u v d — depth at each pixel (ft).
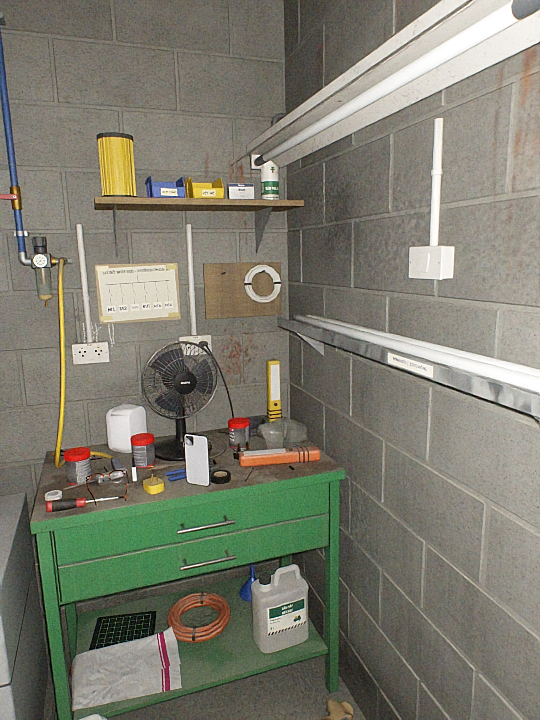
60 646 4.761
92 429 6.237
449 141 3.544
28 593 5.289
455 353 3.487
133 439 5.444
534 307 2.989
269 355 6.818
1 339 5.727
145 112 5.795
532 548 3.144
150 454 5.481
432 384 3.973
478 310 3.408
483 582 3.608
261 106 6.203
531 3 2.014
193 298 6.218
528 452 3.105
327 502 5.382
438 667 4.198
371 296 4.710
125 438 5.797
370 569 5.174
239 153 6.220
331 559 5.594
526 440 3.112
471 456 3.596
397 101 3.354
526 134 2.921
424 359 3.519
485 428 3.439
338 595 5.714
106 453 5.926
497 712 3.565
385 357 3.743
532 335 3.001
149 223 6.026
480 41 2.329
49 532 4.539
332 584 5.659
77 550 4.598
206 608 6.539
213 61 5.932
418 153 3.881
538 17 2.250
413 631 4.515
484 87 3.202
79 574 4.643
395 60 2.879
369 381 4.872
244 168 6.272
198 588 6.938
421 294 3.996
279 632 5.756
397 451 4.505
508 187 3.097
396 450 4.519
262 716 5.656
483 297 3.351
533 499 3.099
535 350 2.989
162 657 5.738
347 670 5.923
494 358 3.310
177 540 4.899
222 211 6.278
